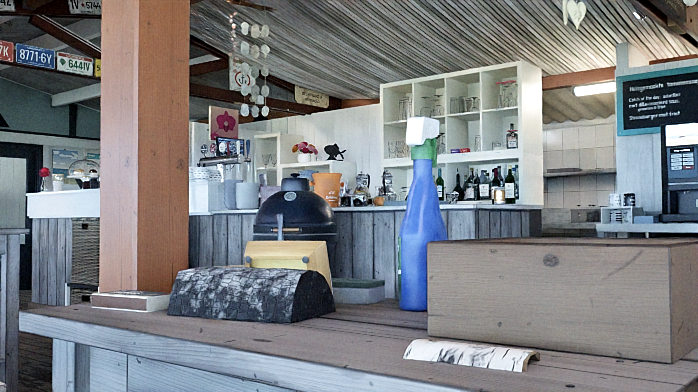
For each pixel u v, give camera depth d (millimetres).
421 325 779
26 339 5242
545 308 627
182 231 1250
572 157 7975
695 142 4449
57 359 935
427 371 542
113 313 903
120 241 1199
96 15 5584
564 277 617
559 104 7472
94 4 5569
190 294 868
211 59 7104
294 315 803
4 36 7016
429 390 506
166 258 1222
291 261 931
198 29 6157
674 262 571
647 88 5120
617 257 589
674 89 4998
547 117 8024
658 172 5071
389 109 6500
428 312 705
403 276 902
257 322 814
